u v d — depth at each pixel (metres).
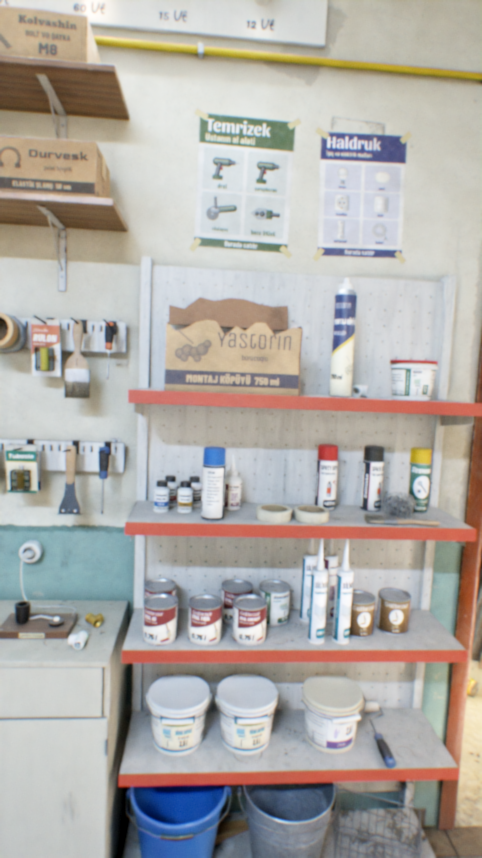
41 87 1.458
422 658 1.545
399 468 1.790
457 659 1.555
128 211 1.662
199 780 1.517
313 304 1.706
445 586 1.888
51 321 1.591
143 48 1.591
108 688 1.447
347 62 1.632
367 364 1.741
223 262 1.702
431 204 1.733
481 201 1.745
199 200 1.674
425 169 1.719
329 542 1.692
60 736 1.434
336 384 1.564
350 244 1.726
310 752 1.620
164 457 1.723
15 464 1.600
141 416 1.675
